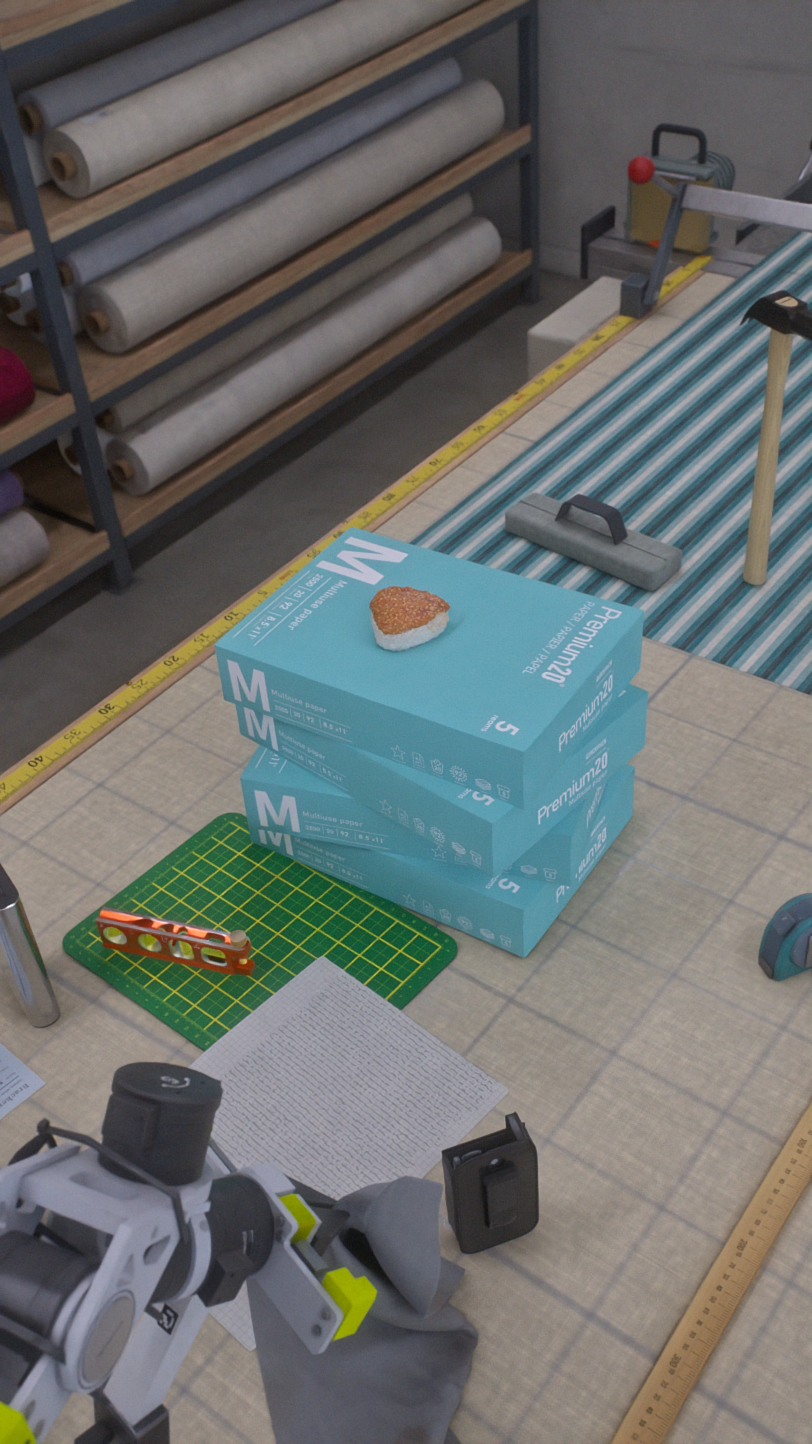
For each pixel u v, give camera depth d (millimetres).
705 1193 1108
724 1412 991
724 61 3835
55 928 1356
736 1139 1141
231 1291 797
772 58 3760
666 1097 1172
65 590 3219
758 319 1500
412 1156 1147
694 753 1475
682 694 1545
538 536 1762
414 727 1178
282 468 3730
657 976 1264
